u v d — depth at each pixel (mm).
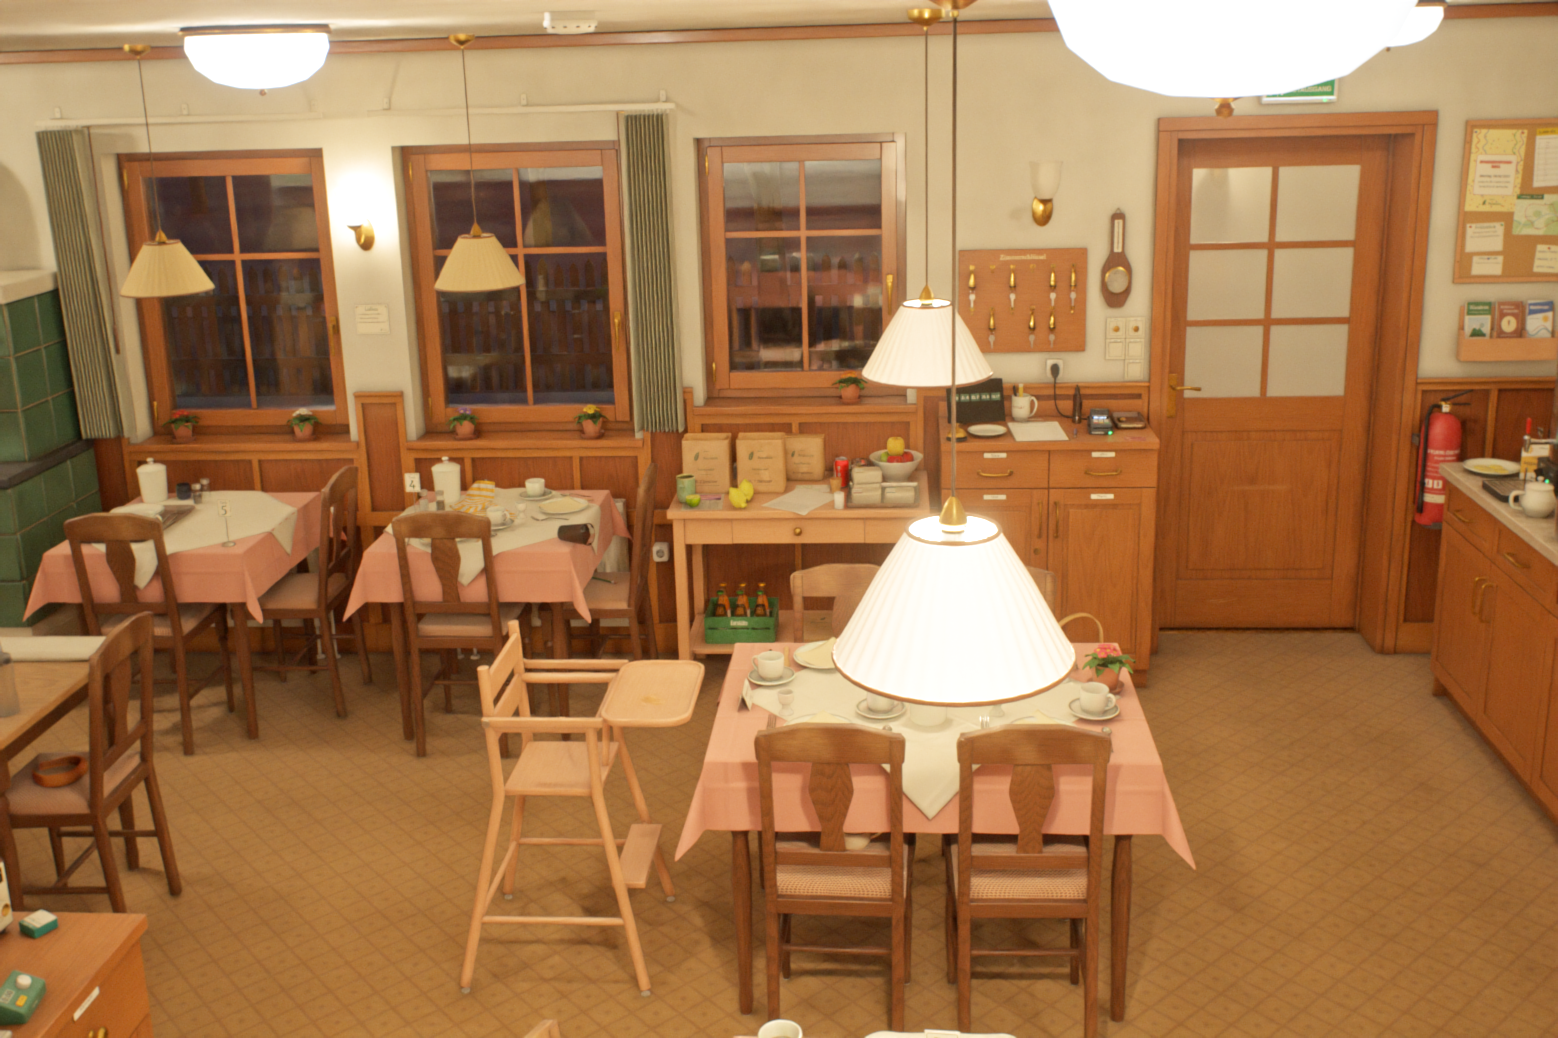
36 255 6569
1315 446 6624
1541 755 5035
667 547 6616
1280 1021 4129
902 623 2086
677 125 6227
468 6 2545
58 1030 2787
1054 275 6231
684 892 4852
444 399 6719
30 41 4418
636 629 6026
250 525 6101
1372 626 6577
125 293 5895
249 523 6128
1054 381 6310
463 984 4354
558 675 4556
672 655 6757
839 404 6453
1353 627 6836
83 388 6594
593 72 6199
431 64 6240
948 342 3945
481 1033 4183
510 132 6285
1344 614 6800
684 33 6100
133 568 5743
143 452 6736
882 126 6166
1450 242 6113
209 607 6098
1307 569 6769
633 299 6308
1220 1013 4171
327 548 6047
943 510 2146
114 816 5459
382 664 6757
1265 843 5038
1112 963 4103
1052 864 3819
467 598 5732
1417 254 6099
